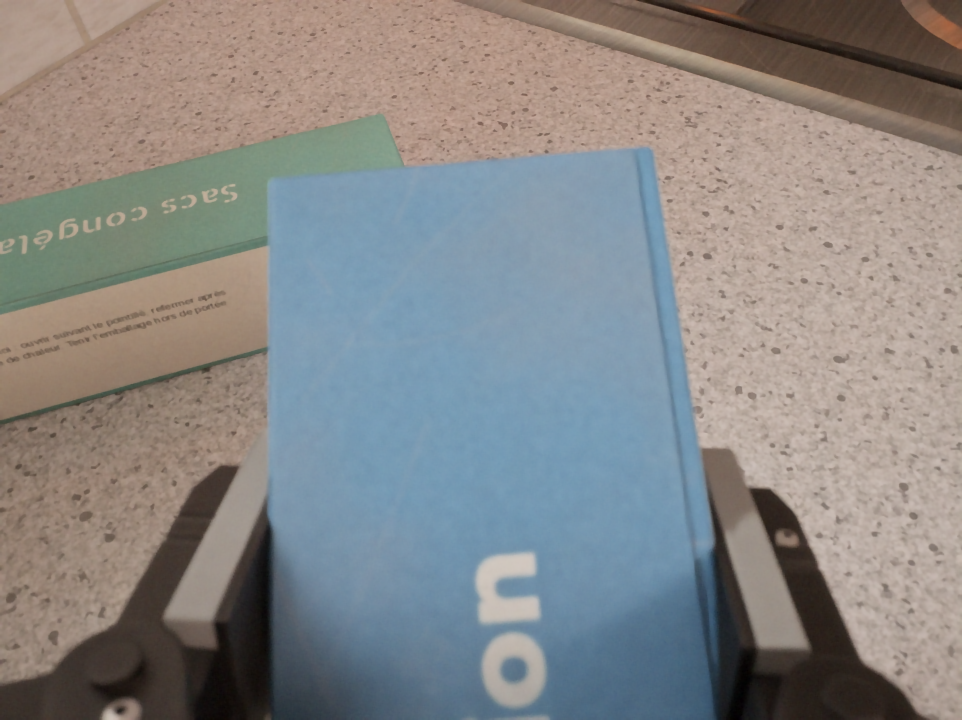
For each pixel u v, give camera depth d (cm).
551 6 41.9
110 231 26.2
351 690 8.9
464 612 9.1
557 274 10.2
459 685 8.9
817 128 35.6
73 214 26.9
